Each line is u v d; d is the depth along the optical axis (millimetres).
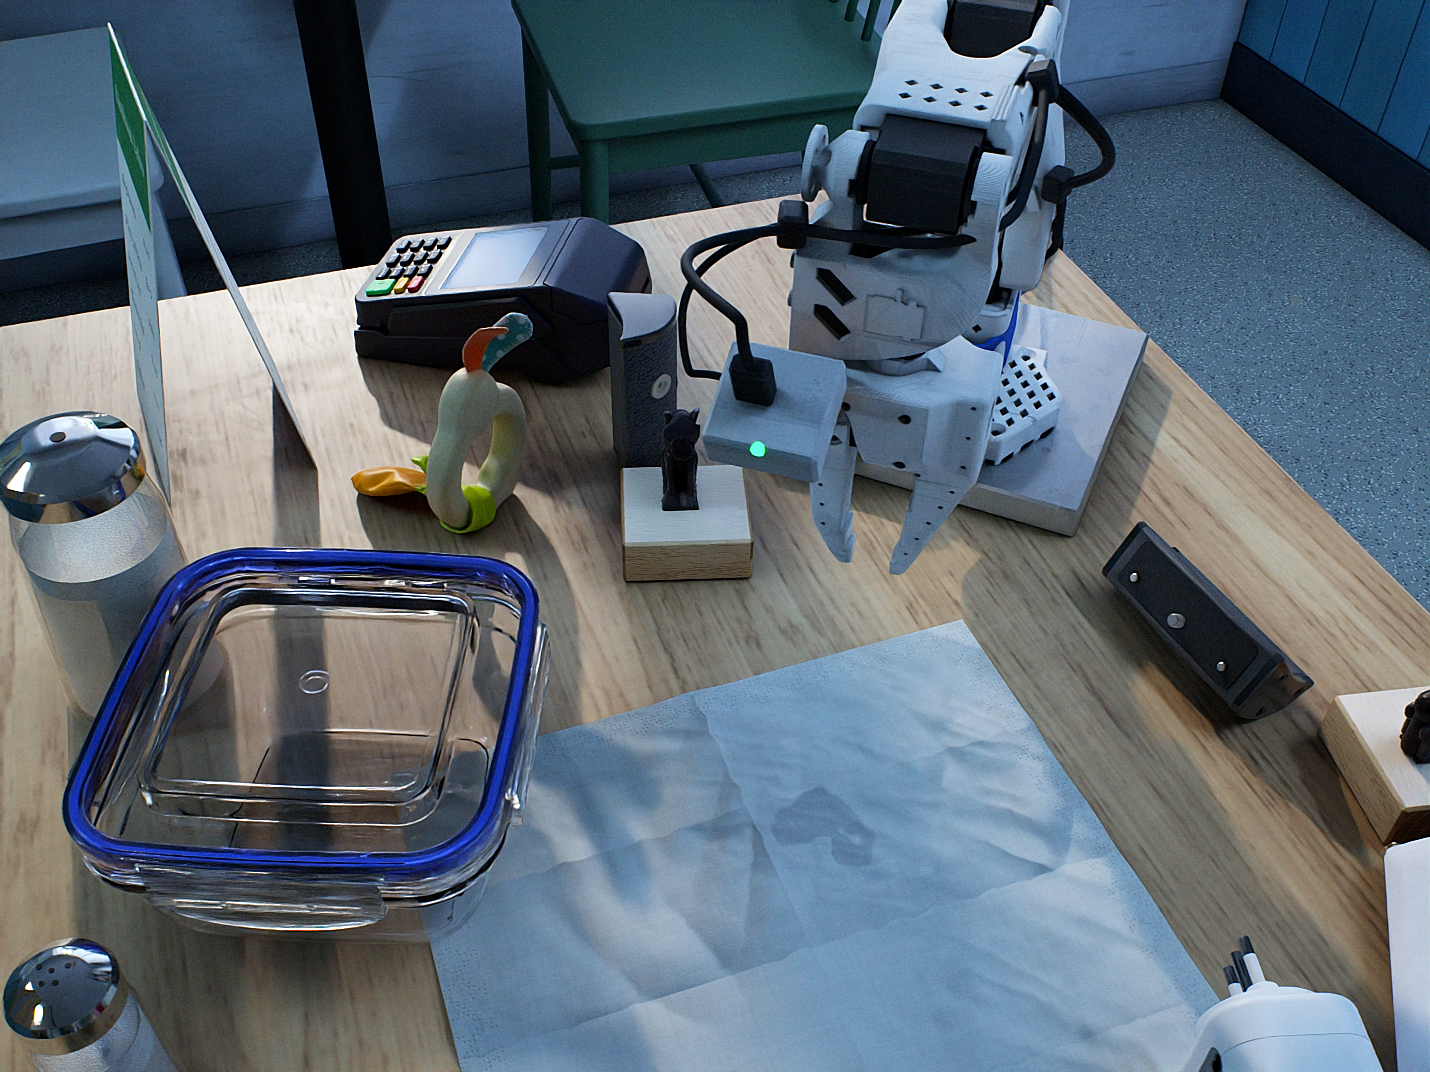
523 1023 508
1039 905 548
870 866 560
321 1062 497
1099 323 815
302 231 2274
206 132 2123
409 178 2284
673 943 532
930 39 509
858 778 591
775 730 610
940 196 436
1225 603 618
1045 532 709
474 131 2271
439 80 2196
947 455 491
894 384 479
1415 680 641
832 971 524
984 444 499
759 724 612
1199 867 565
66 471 524
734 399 430
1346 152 2475
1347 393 2054
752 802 578
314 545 690
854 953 531
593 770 592
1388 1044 511
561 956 528
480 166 2313
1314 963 534
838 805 582
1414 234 2372
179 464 732
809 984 519
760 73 1742
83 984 423
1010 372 750
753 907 544
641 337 658
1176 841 573
